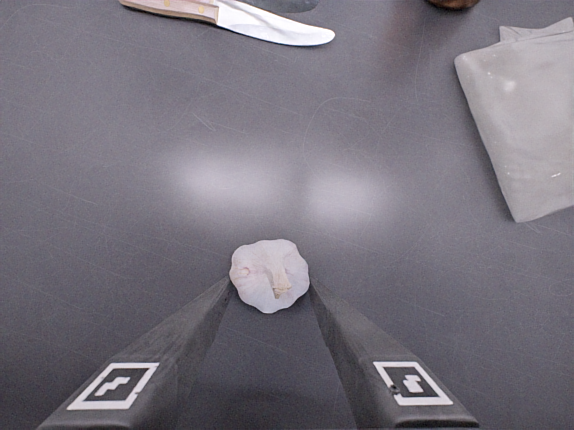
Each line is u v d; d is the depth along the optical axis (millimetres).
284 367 176
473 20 234
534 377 182
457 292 190
